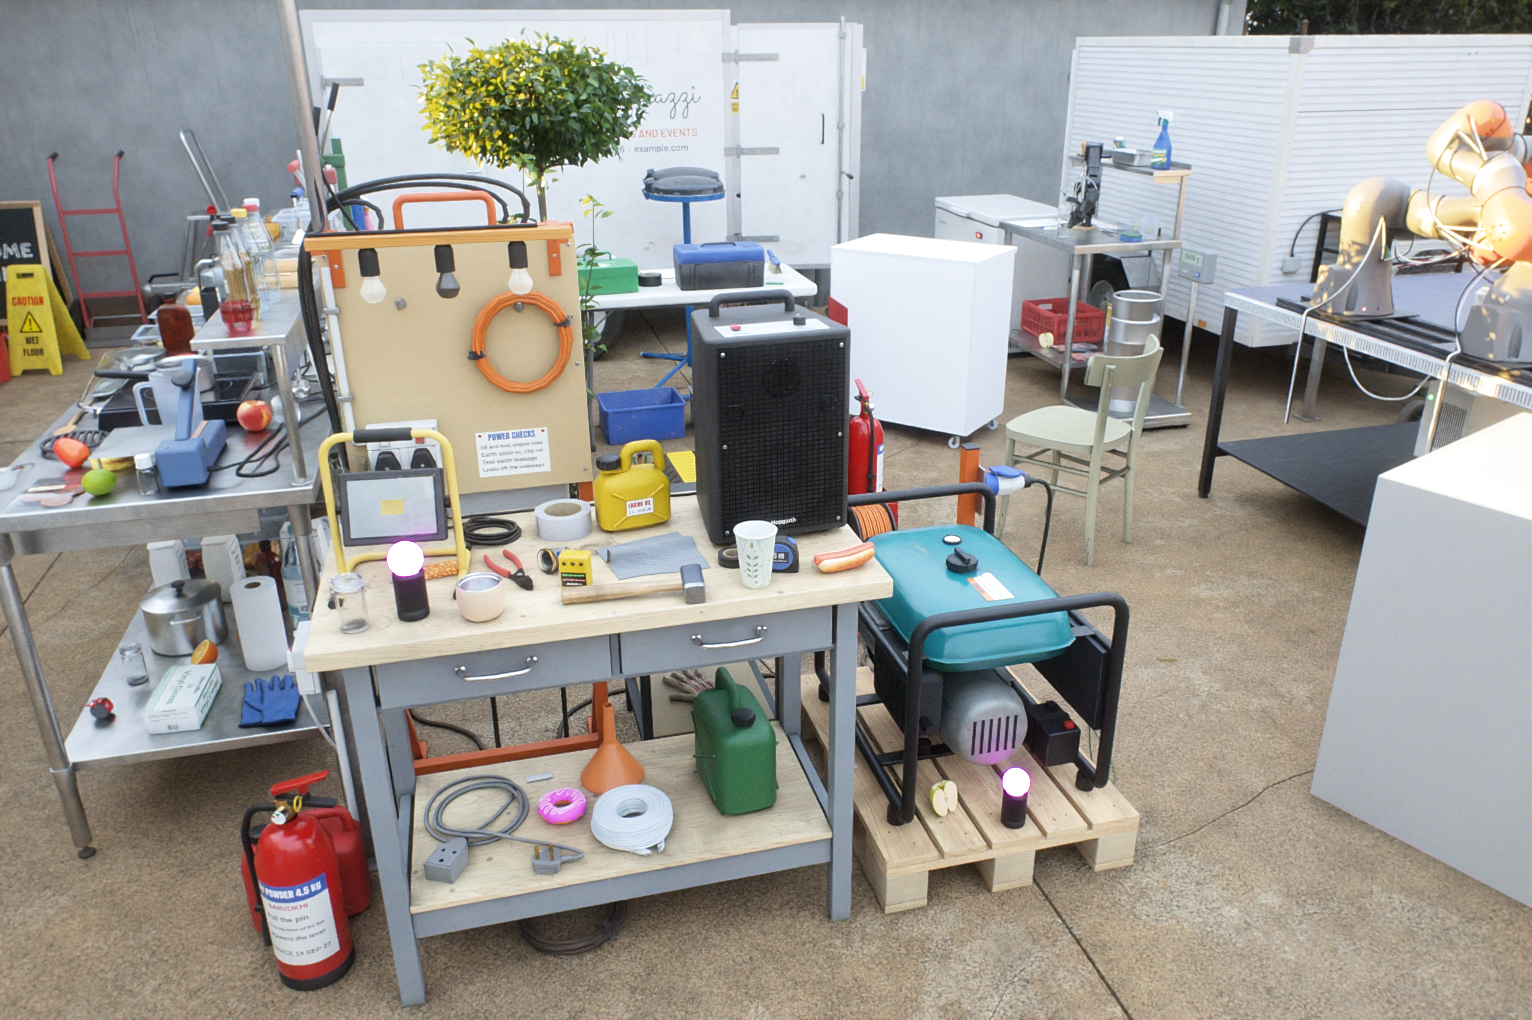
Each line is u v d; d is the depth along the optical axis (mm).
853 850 2706
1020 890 2575
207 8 7114
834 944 2426
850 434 4260
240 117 7385
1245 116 5665
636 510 2317
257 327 2412
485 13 6096
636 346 7138
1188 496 4763
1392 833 2739
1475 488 2485
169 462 2433
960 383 5181
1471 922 2474
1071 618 2648
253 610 2940
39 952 2419
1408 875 2613
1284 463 4465
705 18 6391
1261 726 3179
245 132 7424
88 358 6923
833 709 2288
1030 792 2677
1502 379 3272
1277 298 4166
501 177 6430
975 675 2602
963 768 2766
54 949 2427
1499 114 3390
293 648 2410
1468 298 4264
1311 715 3228
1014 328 6723
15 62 6962
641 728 2978
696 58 6461
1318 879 2603
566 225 2071
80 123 7168
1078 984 2319
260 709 2810
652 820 2344
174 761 3058
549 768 2607
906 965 2370
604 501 2295
